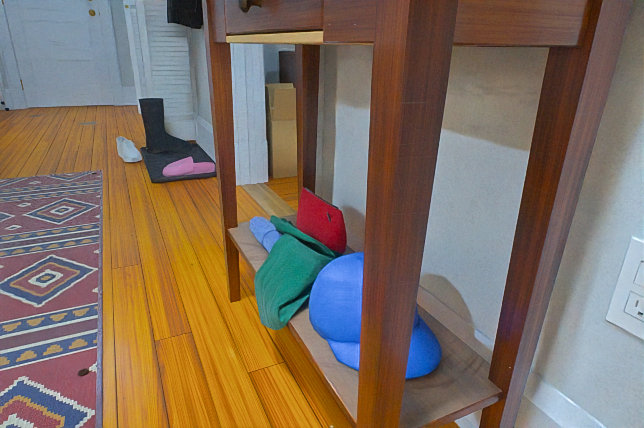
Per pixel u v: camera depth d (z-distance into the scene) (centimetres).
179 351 96.5
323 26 44.4
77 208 176.5
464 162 70.8
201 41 245.6
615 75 47.8
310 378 89.3
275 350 97.3
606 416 54.6
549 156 45.8
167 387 86.3
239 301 115.7
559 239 49.2
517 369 55.7
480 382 59.1
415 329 66.3
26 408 80.1
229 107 96.3
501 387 57.7
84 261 134.0
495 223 66.7
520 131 60.1
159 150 267.8
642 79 45.5
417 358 60.3
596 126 44.7
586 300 54.8
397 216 37.2
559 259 50.7
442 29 32.4
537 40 38.0
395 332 42.6
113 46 449.1
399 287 40.5
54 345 96.8
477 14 34.3
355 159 103.7
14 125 349.4
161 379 88.3
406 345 44.0
